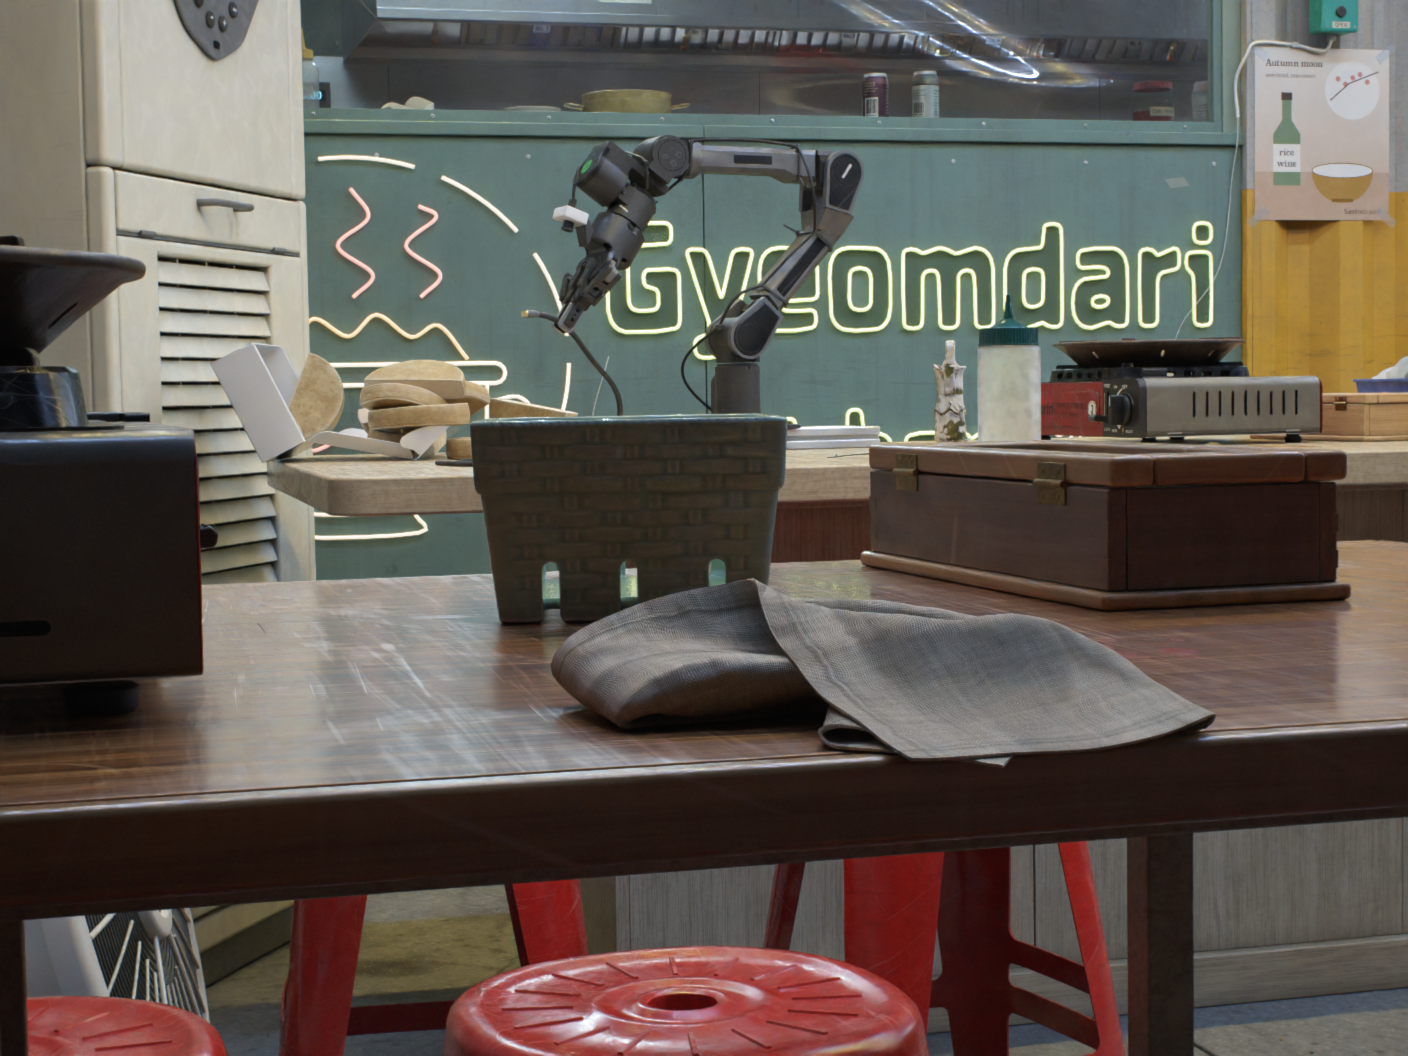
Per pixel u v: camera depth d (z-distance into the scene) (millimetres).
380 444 2977
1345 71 4451
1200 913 3034
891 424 4264
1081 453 1004
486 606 1031
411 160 4002
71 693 693
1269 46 4407
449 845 564
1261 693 702
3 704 726
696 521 946
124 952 1970
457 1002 1407
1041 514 1022
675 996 1420
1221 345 3163
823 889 2891
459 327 4040
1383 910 3108
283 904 3404
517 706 701
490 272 4049
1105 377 3151
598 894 2915
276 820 553
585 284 3068
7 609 666
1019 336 2688
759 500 946
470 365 4049
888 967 2299
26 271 711
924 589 1079
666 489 942
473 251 4039
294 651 862
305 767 592
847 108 7395
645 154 3124
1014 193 4305
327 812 556
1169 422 3021
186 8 3089
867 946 2312
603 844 575
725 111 7287
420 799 562
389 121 3976
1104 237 4358
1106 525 962
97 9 2884
